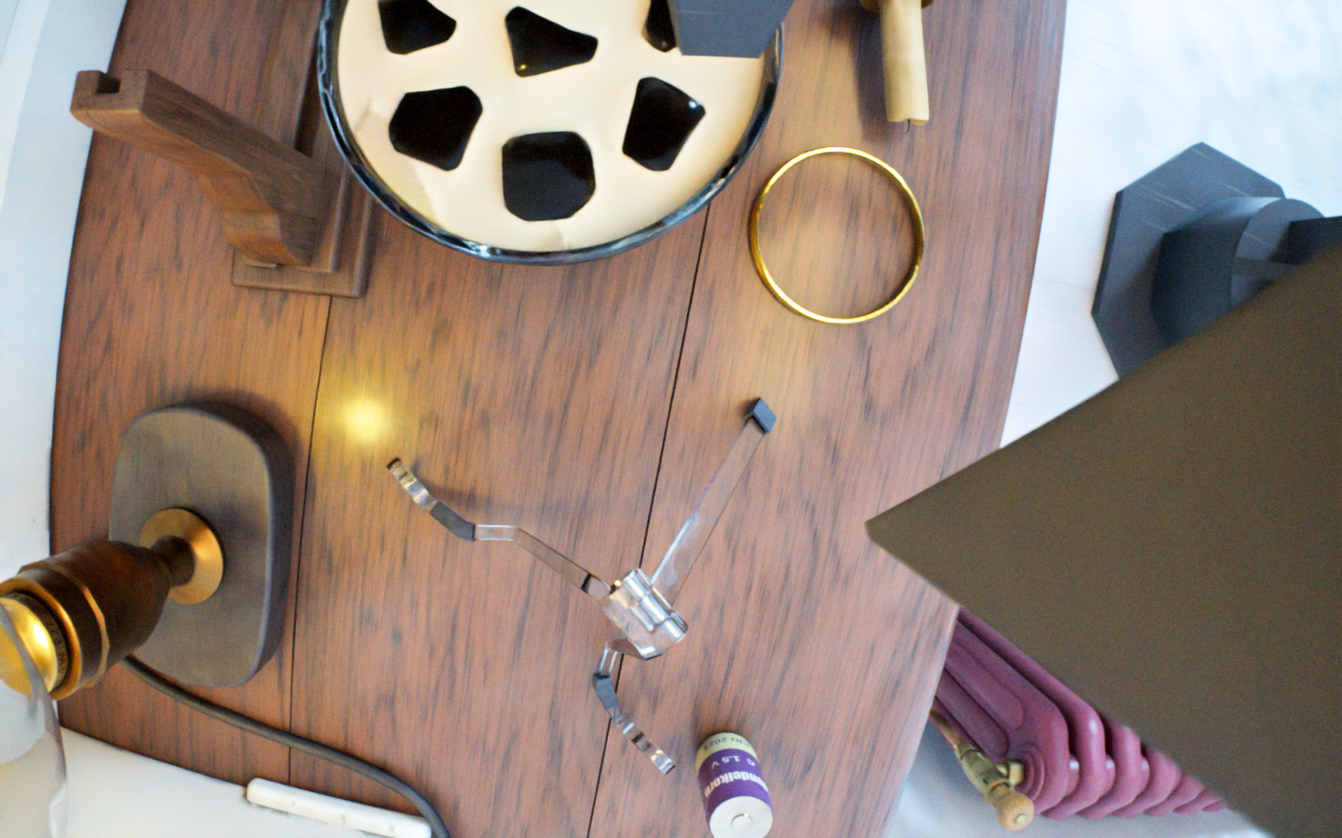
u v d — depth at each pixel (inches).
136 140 6.43
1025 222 11.70
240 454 10.33
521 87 5.38
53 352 10.63
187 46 10.38
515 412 11.45
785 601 12.06
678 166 5.52
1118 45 17.12
